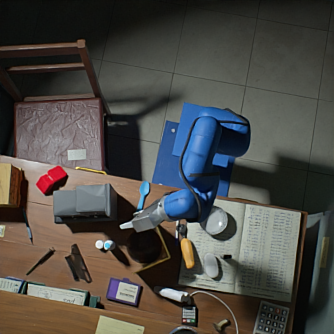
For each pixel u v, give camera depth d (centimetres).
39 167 182.3
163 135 260.9
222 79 267.1
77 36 270.5
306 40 270.8
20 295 149.2
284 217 178.3
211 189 135.6
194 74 267.5
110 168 259.3
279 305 174.3
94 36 270.5
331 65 268.7
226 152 143.7
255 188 258.0
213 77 267.3
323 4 274.2
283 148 261.4
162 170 258.0
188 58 268.9
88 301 175.0
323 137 262.4
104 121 244.9
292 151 261.2
